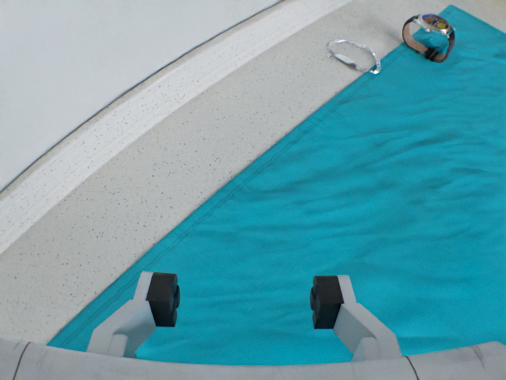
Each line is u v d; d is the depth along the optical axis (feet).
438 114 1.123
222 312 0.804
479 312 0.764
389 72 1.240
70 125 0.912
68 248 0.901
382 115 1.118
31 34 0.656
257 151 1.056
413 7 1.533
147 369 0.295
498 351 0.309
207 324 0.789
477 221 0.900
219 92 1.202
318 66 1.264
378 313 0.785
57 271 0.864
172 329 0.783
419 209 0.929
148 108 1.053
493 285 0.798
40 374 0.267
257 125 1.112
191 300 0.821
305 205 0.949
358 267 0.850
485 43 1.380
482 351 0.314
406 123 1.099
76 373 0.277
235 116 1.136
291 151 1.047
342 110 1.133
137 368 0.294
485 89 1.199
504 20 1.529
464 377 0.288
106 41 0.837
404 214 0.923
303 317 0.792
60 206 0.976
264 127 1.106
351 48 1.326
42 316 0.793
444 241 0.874
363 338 0.365
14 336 0.758
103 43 0.834
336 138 1.069
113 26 0.823
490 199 0.936
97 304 0.814
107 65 0.890
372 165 1.012
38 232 0.929
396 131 1.081
